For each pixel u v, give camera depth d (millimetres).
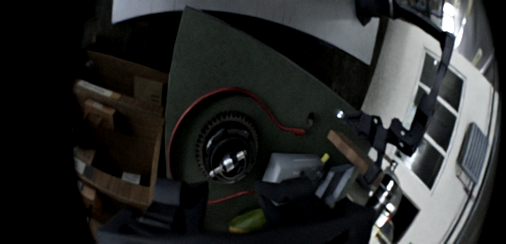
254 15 286
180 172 214
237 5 255
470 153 523
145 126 293
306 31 384
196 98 194
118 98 190
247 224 336
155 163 230
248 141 261
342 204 74
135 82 417
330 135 468
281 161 323
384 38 2261
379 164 291
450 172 949
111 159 186
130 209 135
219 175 246
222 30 181
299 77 305
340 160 662
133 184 155
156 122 321
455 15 2427
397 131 250
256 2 275
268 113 286
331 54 1501
